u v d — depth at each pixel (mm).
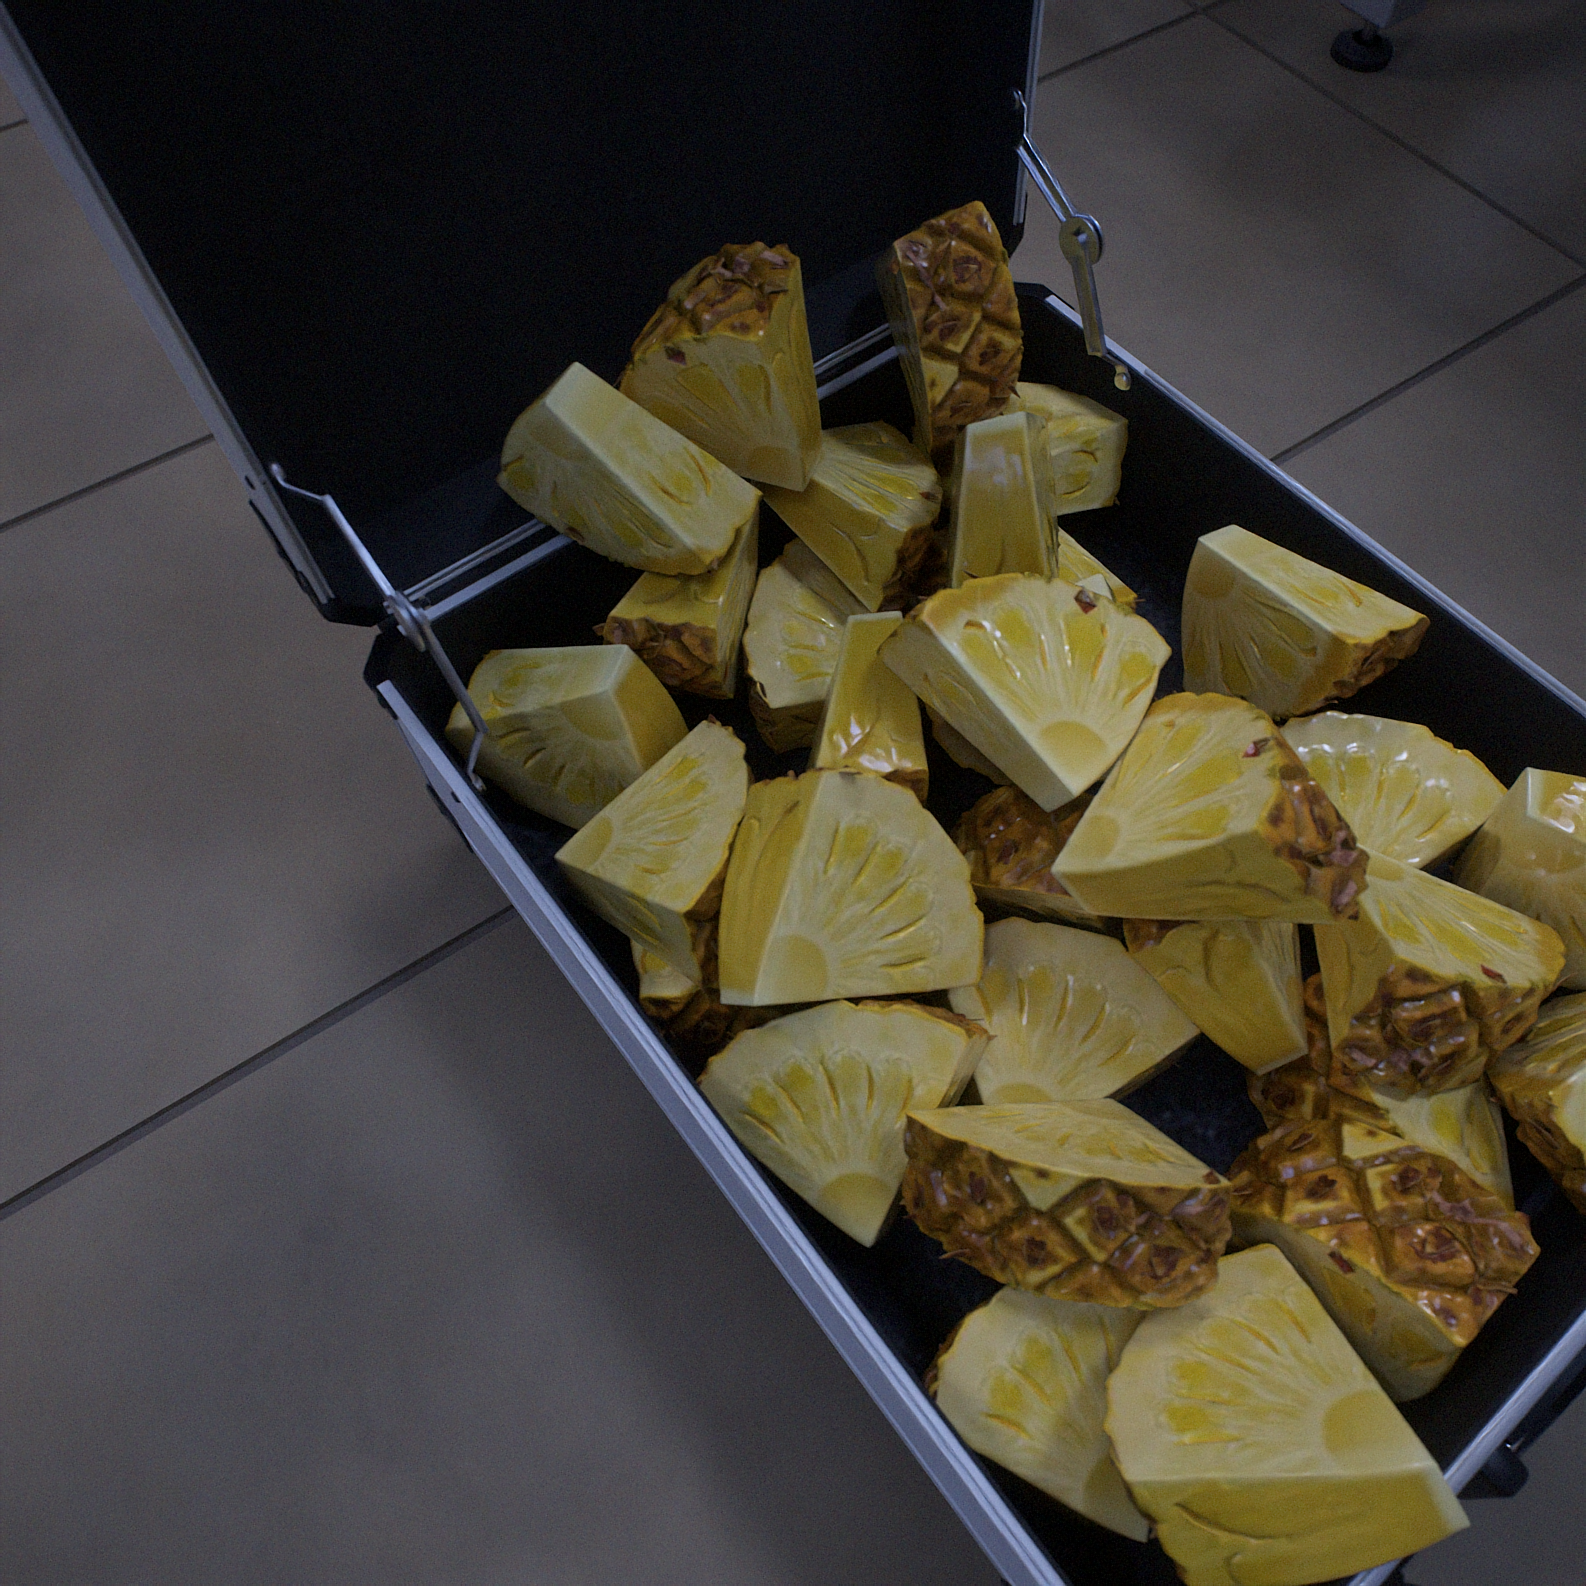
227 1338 418
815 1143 359
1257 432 631
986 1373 328
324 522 407
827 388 467
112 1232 435
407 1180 444
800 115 423
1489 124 762
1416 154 750
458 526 422
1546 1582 386
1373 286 687
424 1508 394
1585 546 594
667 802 393
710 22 379
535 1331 420
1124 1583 340
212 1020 473
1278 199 724
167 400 638
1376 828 419
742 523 394
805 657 447
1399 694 454
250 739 536
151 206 313
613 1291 426
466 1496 395
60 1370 413
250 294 344
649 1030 342
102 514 599
